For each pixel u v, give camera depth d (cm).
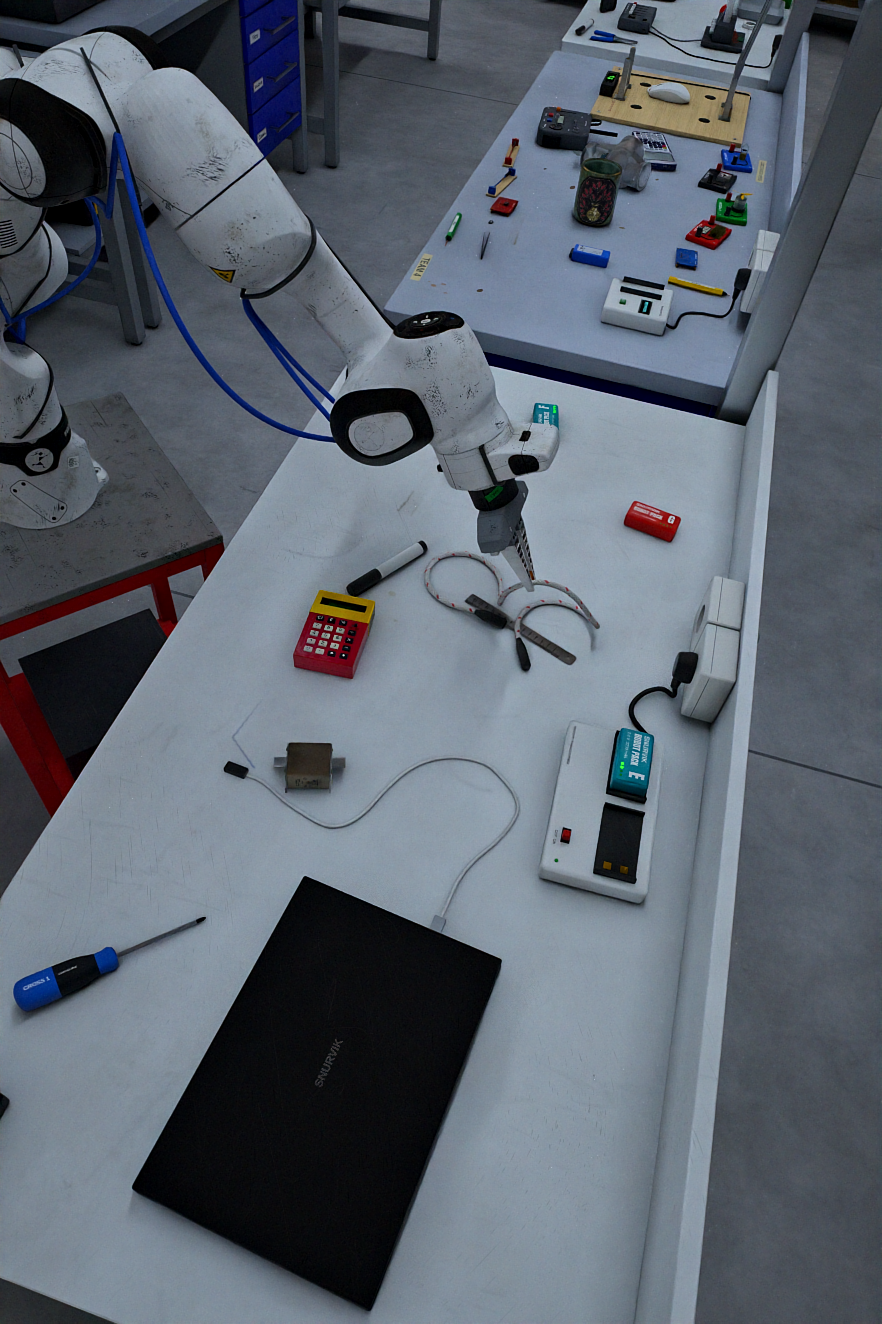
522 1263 74.2
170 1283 71.4
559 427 146.9
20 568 123.2
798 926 181.1
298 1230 72.4
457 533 129.1
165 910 90.9
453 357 88.6
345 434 93.8
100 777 99.8
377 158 392.7
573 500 135.7
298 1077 79.7
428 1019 83.8
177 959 87.9
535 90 241.8
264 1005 83.4
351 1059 81.1
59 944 87.8
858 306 343.8
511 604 121.2
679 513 135.7
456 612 119.5
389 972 86.3
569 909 94.4
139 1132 78.1
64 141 76.3
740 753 95.3
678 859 99.1
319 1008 83.7
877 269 364.8
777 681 221.4
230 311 306.3
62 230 293.6
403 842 97.8
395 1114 78.5
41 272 105.8
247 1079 79.3
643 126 230.4
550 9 550.7
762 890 185.5
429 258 178.7
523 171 208.2
